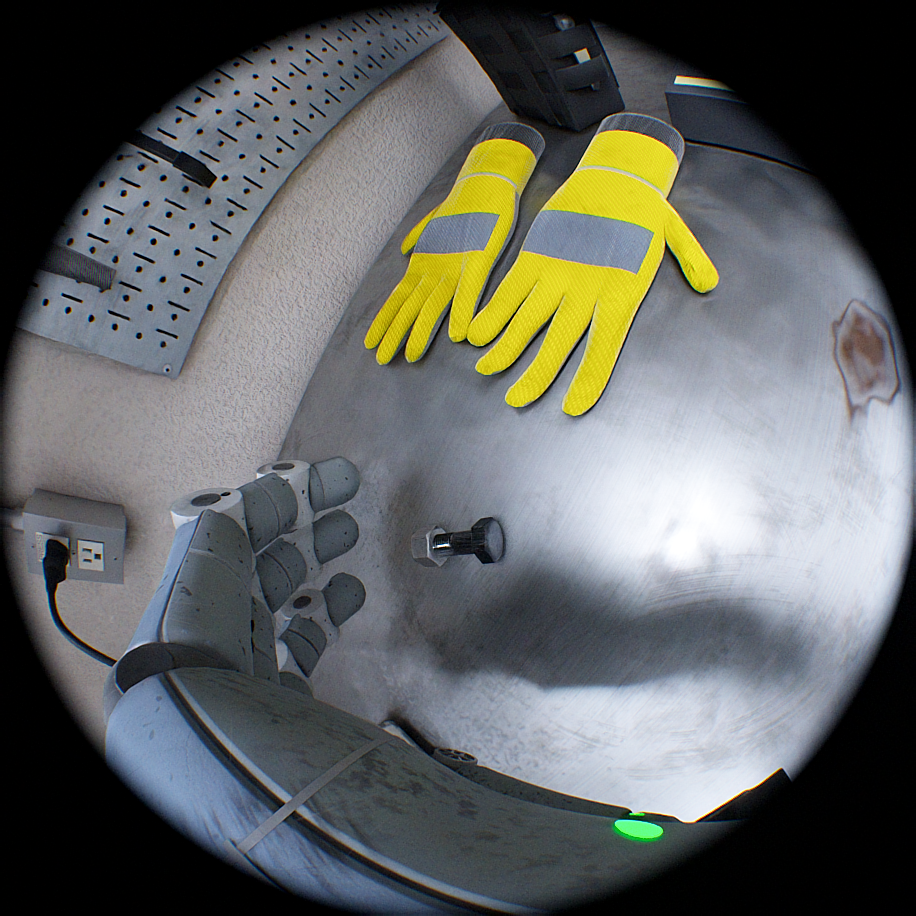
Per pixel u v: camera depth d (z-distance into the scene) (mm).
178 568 54
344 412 287
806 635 83
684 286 148
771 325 116
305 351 328
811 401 101
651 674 125
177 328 202
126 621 246
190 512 78
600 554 154
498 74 187
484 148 203
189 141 118
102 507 197
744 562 113
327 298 316
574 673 146
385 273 303
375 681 214
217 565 60
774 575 102
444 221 226
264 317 276
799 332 106
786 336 111
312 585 272
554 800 57
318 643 134
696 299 143
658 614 131
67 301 110
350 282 326
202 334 235
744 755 80
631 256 146
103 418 185
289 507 116
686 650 119
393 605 218
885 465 68
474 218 208
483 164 202
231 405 289
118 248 127
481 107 289
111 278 121
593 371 159
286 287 277
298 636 127
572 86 151
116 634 234
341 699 231
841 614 73
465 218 213
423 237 242
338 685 235
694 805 82
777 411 113
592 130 198
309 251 274
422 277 251
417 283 254
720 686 103
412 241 271
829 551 86
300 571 135
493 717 163
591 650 145
